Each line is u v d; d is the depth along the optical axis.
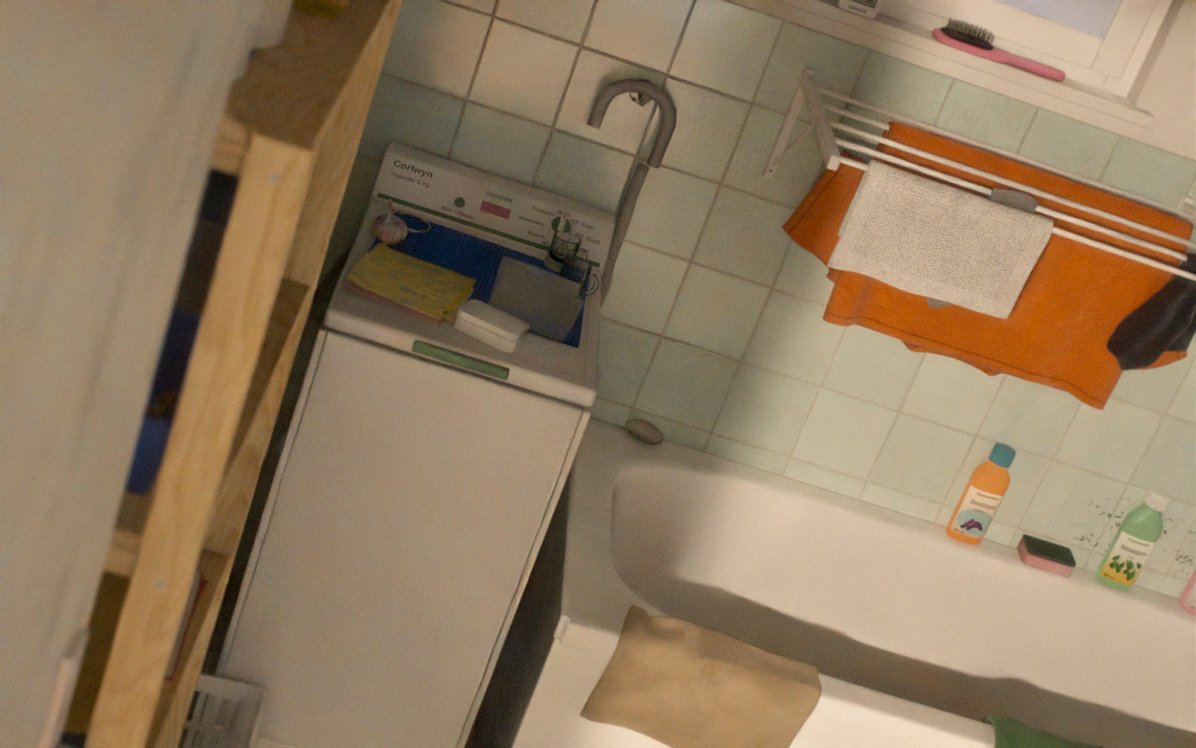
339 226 3.116
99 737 1.477
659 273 3.146
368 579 2.697
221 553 2.077
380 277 2.648
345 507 2.647
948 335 2.978
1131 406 3.243
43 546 1.038
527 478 2.624
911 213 2.611
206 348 1.333
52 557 1.079
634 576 3.260
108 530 1.268
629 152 3.057
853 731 2.716
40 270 0.803
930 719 2.720
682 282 3.155
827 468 3.302
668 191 3.084
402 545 2.672
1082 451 3.281
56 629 1.185
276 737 2.816
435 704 2.788
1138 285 2.932
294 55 1.455
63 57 0.721
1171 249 2.910
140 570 1.412
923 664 3.379
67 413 0.976
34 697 1.189
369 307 2.567
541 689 2.691
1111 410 3.246
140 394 1.207
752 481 3.246
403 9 2.959
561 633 2.646
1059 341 2.979
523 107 3.026
